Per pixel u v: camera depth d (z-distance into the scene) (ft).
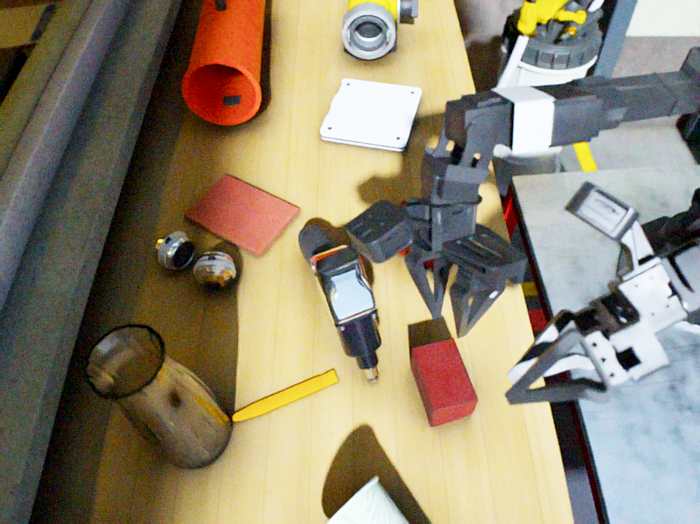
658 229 2.906
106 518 1.783
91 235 2.218
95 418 1.995
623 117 1.537
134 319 2.239
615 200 1.241
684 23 5.620
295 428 1.941
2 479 1.641
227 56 2.584
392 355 2.087
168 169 2.744
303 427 1.941
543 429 1.895
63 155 2.512
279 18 3.508
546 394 1.264
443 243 1.556
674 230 2.605
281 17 3.514
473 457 1.852
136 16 3.190
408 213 1.501
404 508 1.768
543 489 1.778
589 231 2.957
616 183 3.151
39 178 2.305
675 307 1.234
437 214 1.489
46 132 2.366
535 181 3.190
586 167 6.487
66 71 2.608
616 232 1.240
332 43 3.316
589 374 2.480
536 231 2.975
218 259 2.199
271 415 1.973
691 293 1.222
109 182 2.395
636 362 1.113
